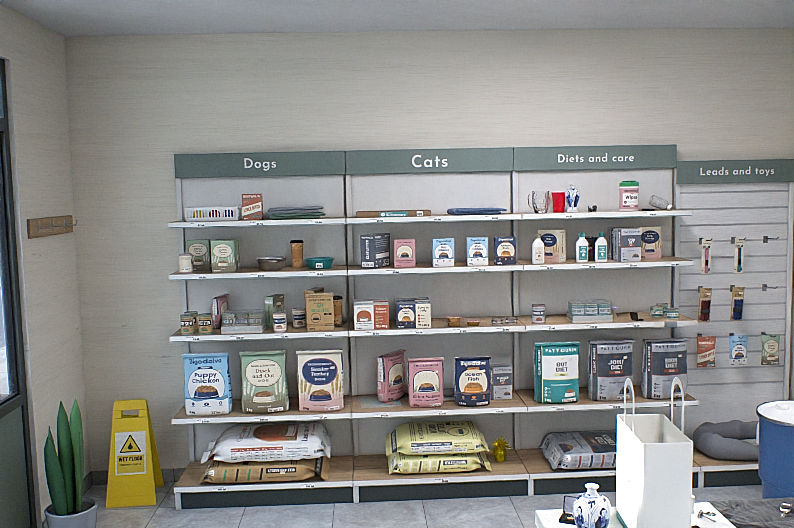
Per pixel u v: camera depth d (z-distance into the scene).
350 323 4.659
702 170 4.743
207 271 4.517
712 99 4.776
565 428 4.889
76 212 4.655
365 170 4.644
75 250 4.658
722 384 4.911
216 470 4.360
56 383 4.314
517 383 4.829
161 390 4.781
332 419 4.812
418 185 4.702
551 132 4.748
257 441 4.408
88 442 4.784
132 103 4.611
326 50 4.637
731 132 4.801
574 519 1.827
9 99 3.852
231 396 4.446
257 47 4.616
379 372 4.594
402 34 4.650
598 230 4.781
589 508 1.788
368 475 4.490
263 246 4.691
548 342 4.506
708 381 4.906
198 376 4.385
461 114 4.711
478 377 4.468
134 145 4.635
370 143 4.701
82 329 4.722
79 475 3.795
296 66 4.637
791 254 4.837
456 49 4.673
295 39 4.622
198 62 4.608
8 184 3.845
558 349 4.475
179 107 4.627
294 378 4.776
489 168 4.679
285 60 4.631
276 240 4.692
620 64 4.729
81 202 4.651
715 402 4.921
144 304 4.726
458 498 4.481
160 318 4.739
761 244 4.839
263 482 4.415
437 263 4.491
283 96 4.650
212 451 4.434
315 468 4.430
